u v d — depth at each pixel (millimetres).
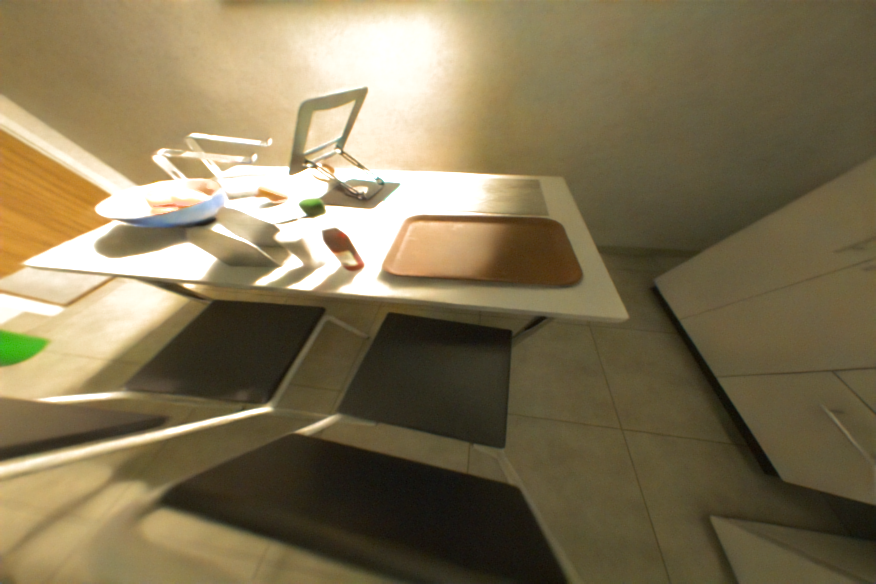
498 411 492
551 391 907
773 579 500
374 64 756
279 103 901
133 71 859
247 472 225
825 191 650
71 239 1234
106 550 148
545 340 1065
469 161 1029
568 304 367
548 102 794
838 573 430
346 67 772
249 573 603
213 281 418
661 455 761
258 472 228
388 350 596
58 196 1175
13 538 653
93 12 720
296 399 902
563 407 867
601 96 762
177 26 727
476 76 753
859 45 601
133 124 1058
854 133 772
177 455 782
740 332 793
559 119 837
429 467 301
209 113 970
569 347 1038
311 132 993
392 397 515
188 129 1049
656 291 1237
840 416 567
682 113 778
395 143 993
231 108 940
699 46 636
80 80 910
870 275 556
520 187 668
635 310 1176
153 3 686
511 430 817
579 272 390
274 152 1106
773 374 709
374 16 657
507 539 195
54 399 450
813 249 655
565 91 761
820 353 613
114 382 961
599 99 770
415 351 592
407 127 926
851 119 740
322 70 787
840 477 554
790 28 590
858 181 596
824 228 641
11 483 738
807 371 631
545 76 732
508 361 570
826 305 616
